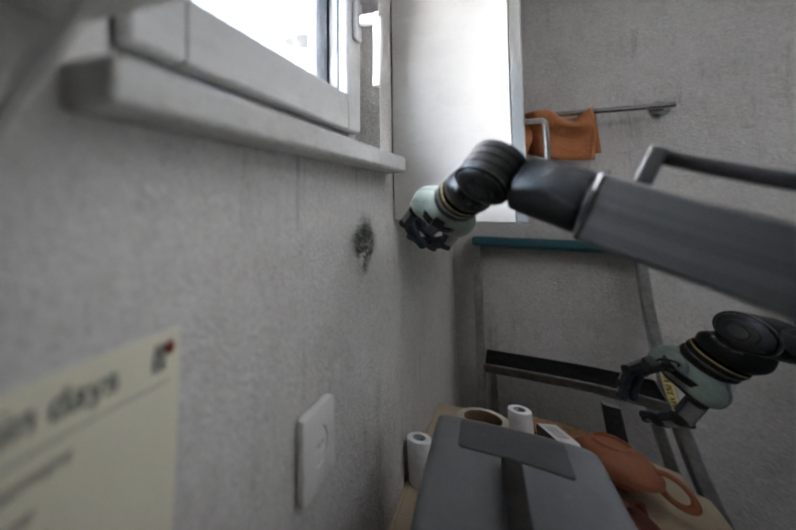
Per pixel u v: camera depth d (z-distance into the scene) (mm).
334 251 604
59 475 251
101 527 275
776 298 372
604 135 1344
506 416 1403
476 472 576
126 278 293
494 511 516
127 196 296
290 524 469
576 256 1351
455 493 537
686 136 1268
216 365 371
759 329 799
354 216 681
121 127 294
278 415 456
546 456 617
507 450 623
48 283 247
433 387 1120
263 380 433
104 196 280
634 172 1307
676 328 1251
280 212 476
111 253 283
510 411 968
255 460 416
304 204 529
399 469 821
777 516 1203
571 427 1018
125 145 296
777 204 1201
